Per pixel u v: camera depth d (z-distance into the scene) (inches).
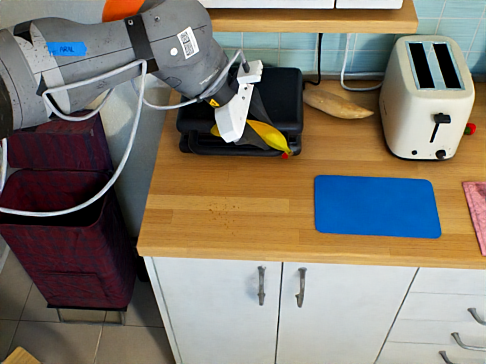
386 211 46.27
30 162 64.98
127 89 62.03
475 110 54.32
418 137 47.40
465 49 54.74
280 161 50.68
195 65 31.74
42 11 54.63
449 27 52.89
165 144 52.70
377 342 58.35
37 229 60.65
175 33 28.66
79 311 80.62
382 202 46.93
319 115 54.65
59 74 27.18
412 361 61.75
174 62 29.44
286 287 50.20
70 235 61.18
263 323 56.58
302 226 45.68
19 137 62.21
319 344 59.81
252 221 46.21
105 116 65.68
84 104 29.46
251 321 56.40
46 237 61.87
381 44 54.96
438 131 46.71
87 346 76.96
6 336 78.40
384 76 52.88
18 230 61.09
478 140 51.56
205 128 48.07
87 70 27.77
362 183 48.42
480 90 56.29
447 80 48.83
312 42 55.33
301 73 52.27
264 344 60.84
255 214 46.69
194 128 48.16
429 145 48.04
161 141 52.99
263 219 46.31
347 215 46.14
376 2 34.91
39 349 76.92
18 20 55.67
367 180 48.63
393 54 49.66
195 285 51.10
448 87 48.52
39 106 27.36
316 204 47.04
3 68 25.73
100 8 53.90
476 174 48.78
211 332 59.26
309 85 57.79
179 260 47.70
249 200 47.73
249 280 49.64
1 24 56.21
